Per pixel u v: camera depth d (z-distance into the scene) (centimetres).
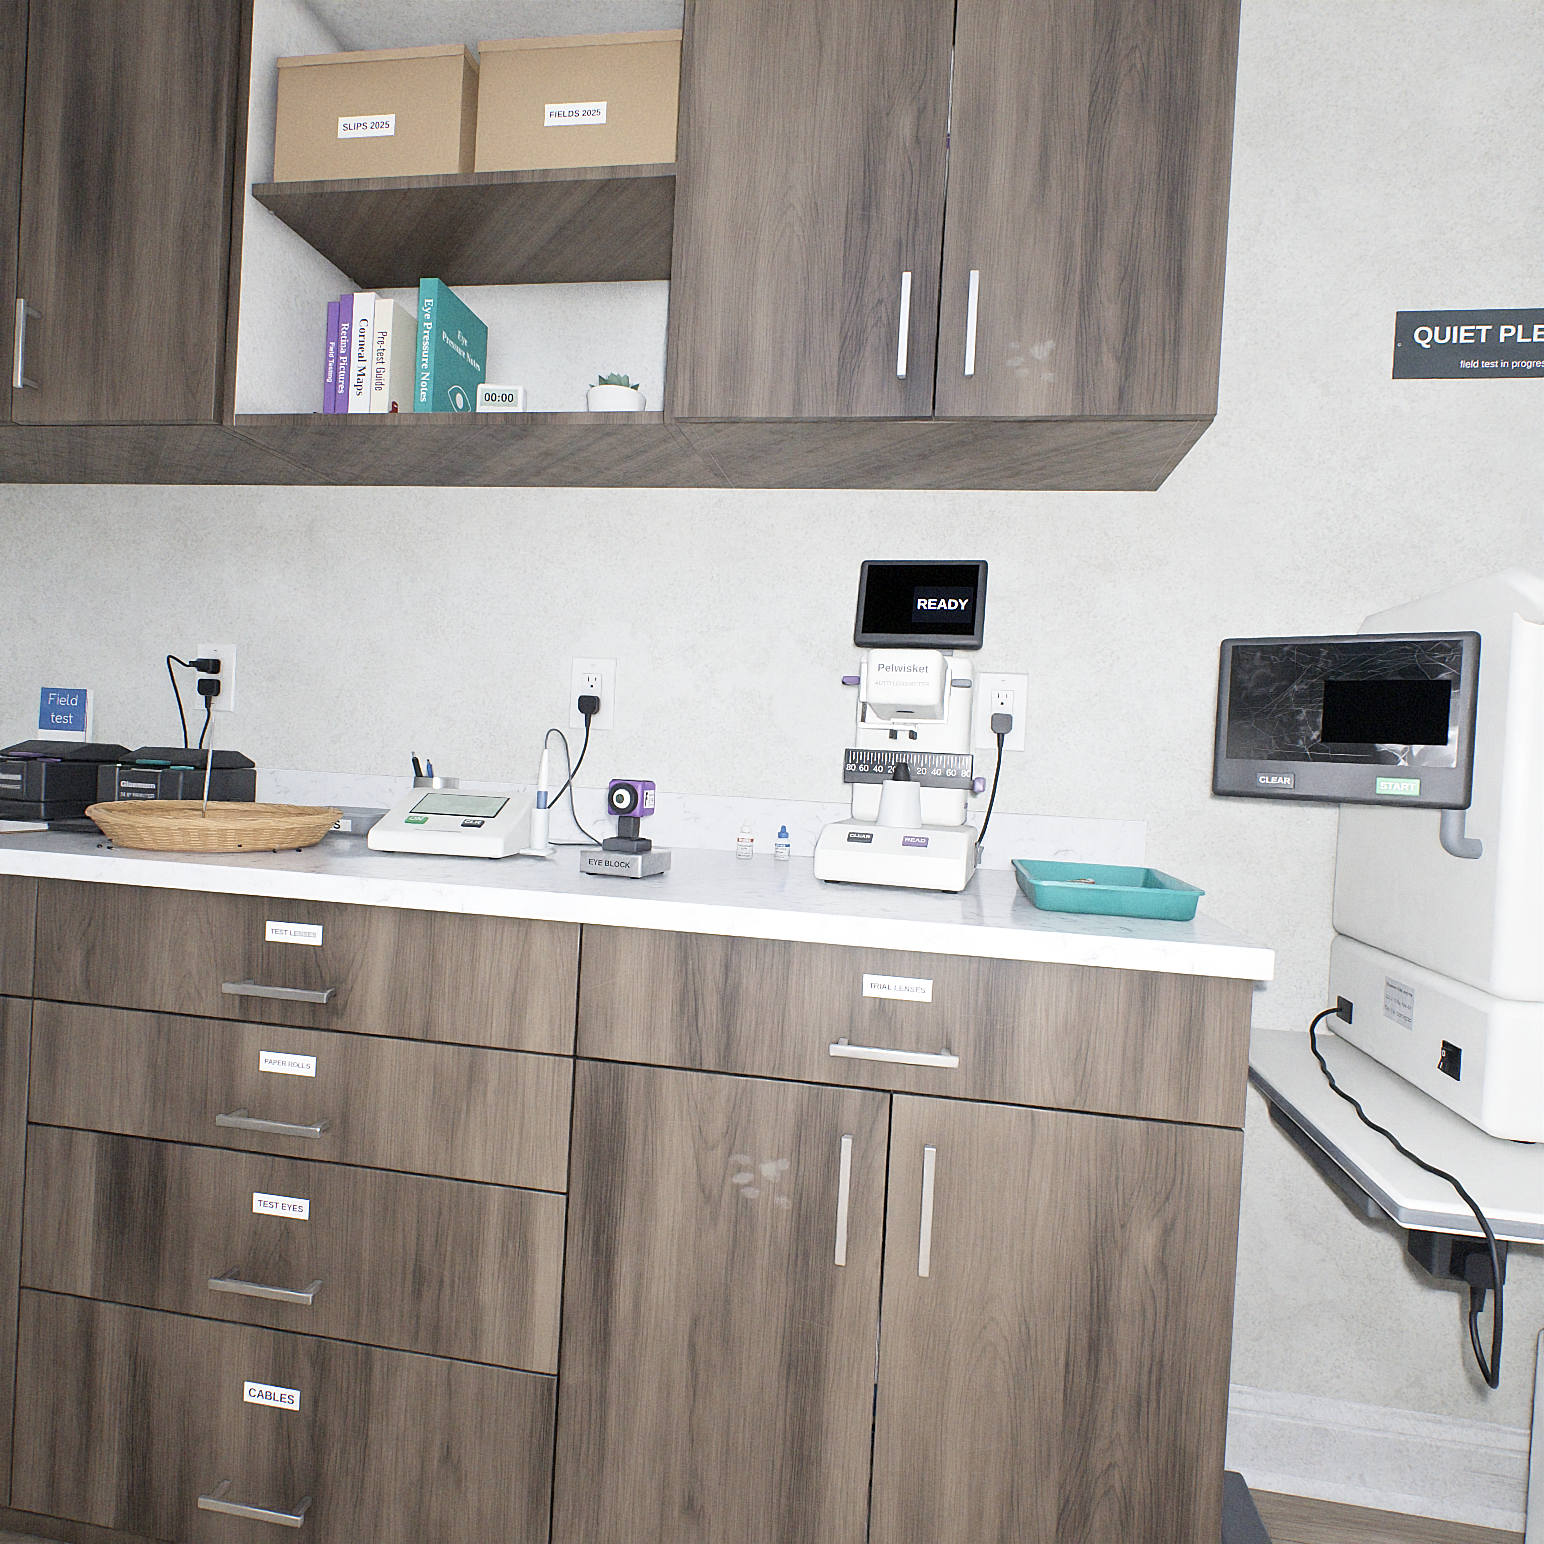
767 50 127.4
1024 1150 98.1
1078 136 121.0
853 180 125.6
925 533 157.0
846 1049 97.8
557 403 165.7
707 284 128.8
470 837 130.0
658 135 135.9
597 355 164.5
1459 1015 105.1
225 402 142.9
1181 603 150.5
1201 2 118.5
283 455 156.6
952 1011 99.2
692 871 129.8
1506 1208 84.6
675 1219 104.1
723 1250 103.3
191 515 179.0
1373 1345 146.3
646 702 164.7
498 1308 107.5
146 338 142.8
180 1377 114.1
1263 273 148.4
